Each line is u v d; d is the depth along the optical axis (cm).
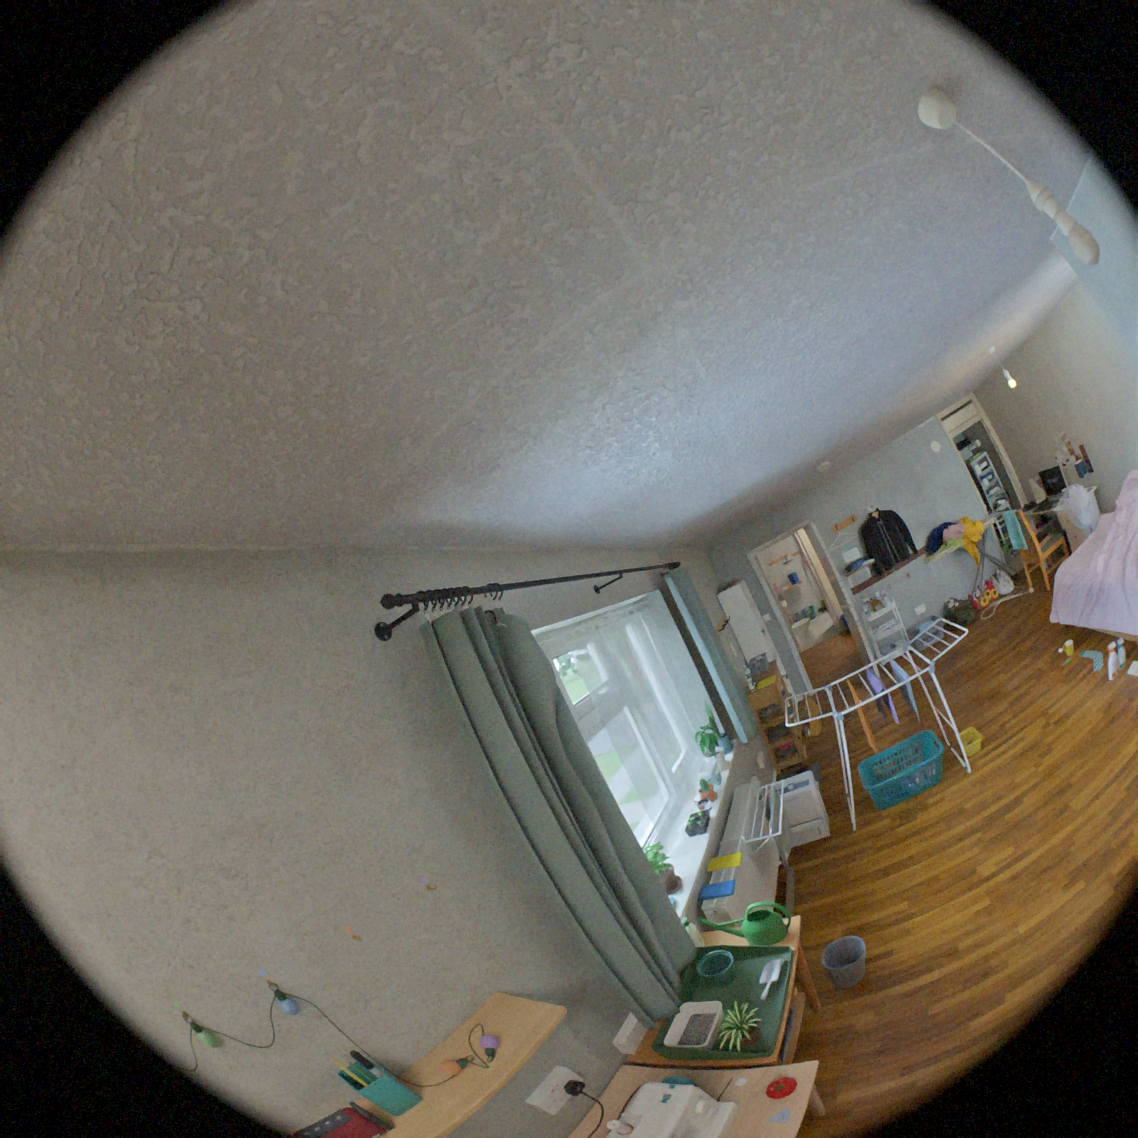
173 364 24.2
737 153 28.5
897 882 110.3
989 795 111.6
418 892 52.7
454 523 99.6
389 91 13.6
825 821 184.7
